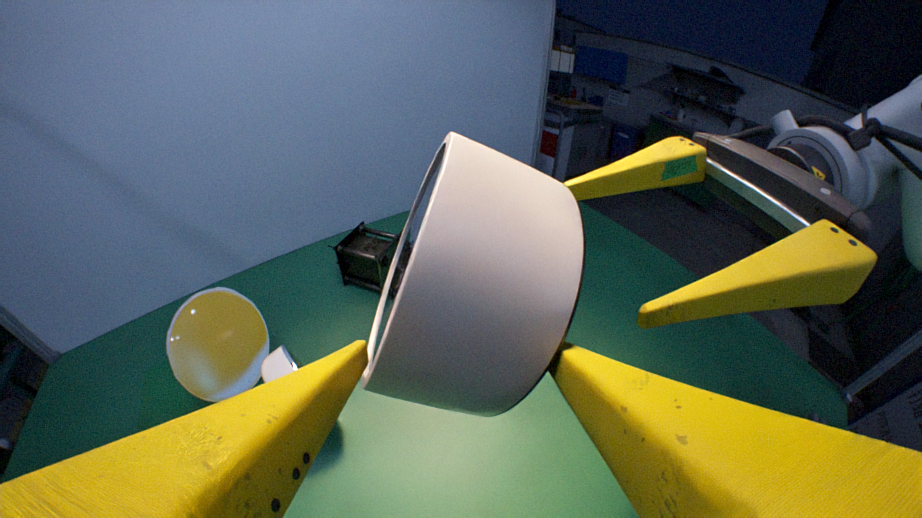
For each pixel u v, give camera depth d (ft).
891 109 0.199
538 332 0.280
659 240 7.884
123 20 0.682
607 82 12.437
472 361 0.277
